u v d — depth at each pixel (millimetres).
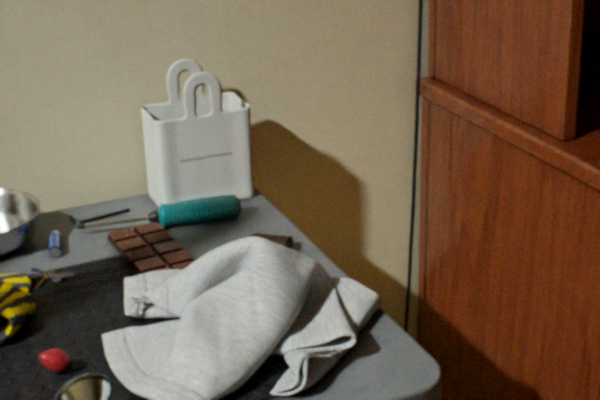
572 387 1202
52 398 866
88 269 1101
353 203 1479
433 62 1405
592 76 1405
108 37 1250
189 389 839
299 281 951
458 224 1401
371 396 862
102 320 994
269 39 1336
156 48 1279
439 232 1458
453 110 1334
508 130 1218
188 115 1210
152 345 938
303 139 1409
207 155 1238
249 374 868
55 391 877
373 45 1400
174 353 882
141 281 1047
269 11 1322
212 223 1214
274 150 1398
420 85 1407
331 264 1101
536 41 1166
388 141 1465
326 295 989
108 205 1277
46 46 1223
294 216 1448
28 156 1263
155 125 1201
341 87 1403
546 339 1240
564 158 1120
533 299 1253
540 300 1238
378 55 1408
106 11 1237
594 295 1130
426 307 1540
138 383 876
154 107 1266
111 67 1265
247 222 1214
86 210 1264
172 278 988
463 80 1338
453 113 1359
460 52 1332
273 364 909
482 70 1289
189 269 982
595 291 1127
